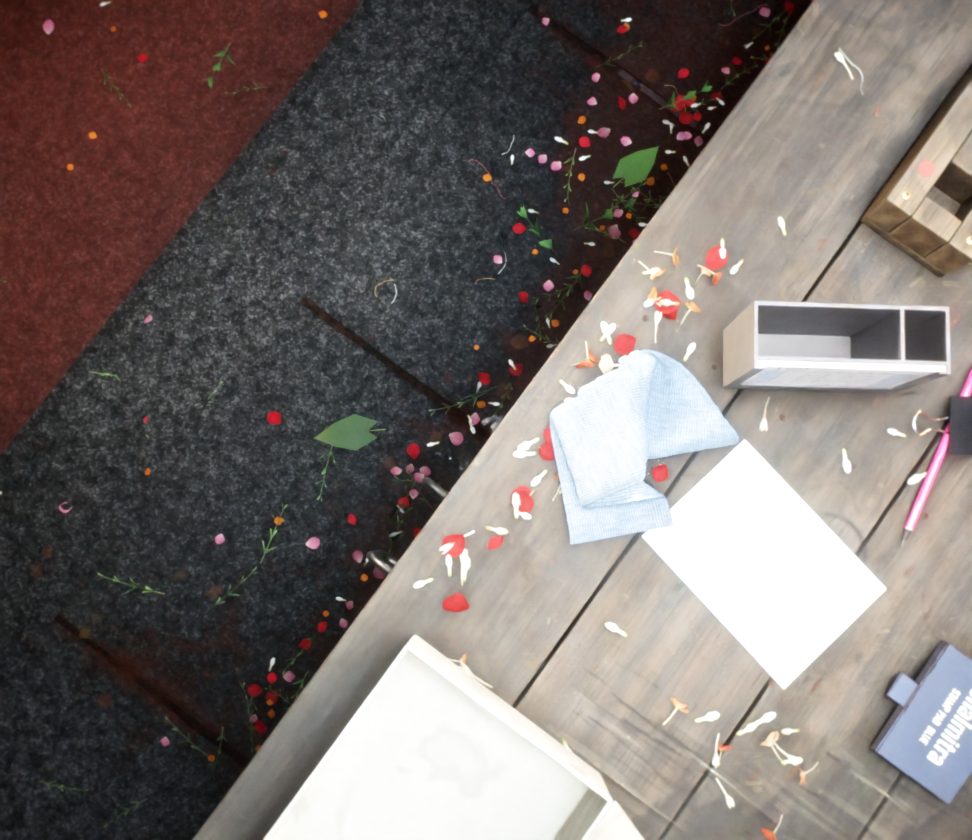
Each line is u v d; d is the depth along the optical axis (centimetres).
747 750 85.9
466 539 87.5
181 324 161.8
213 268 162.9
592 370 89.3
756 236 90.8
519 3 168.7
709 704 86.3
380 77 166.9
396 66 167.1
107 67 166.7
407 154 165.5
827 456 88.8
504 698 86.1
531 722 85.3
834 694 86.5
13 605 156.6
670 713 86.1
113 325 161.7
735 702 86.3
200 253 163.2
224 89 166.5
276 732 85.5
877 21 93.3
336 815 84.4
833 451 88.8
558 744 84.3
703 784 85.5
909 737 84.4
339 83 166.7
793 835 85.2
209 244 163.4
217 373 161.1
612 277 90.2
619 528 87.4
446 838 84.3
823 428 89.0
